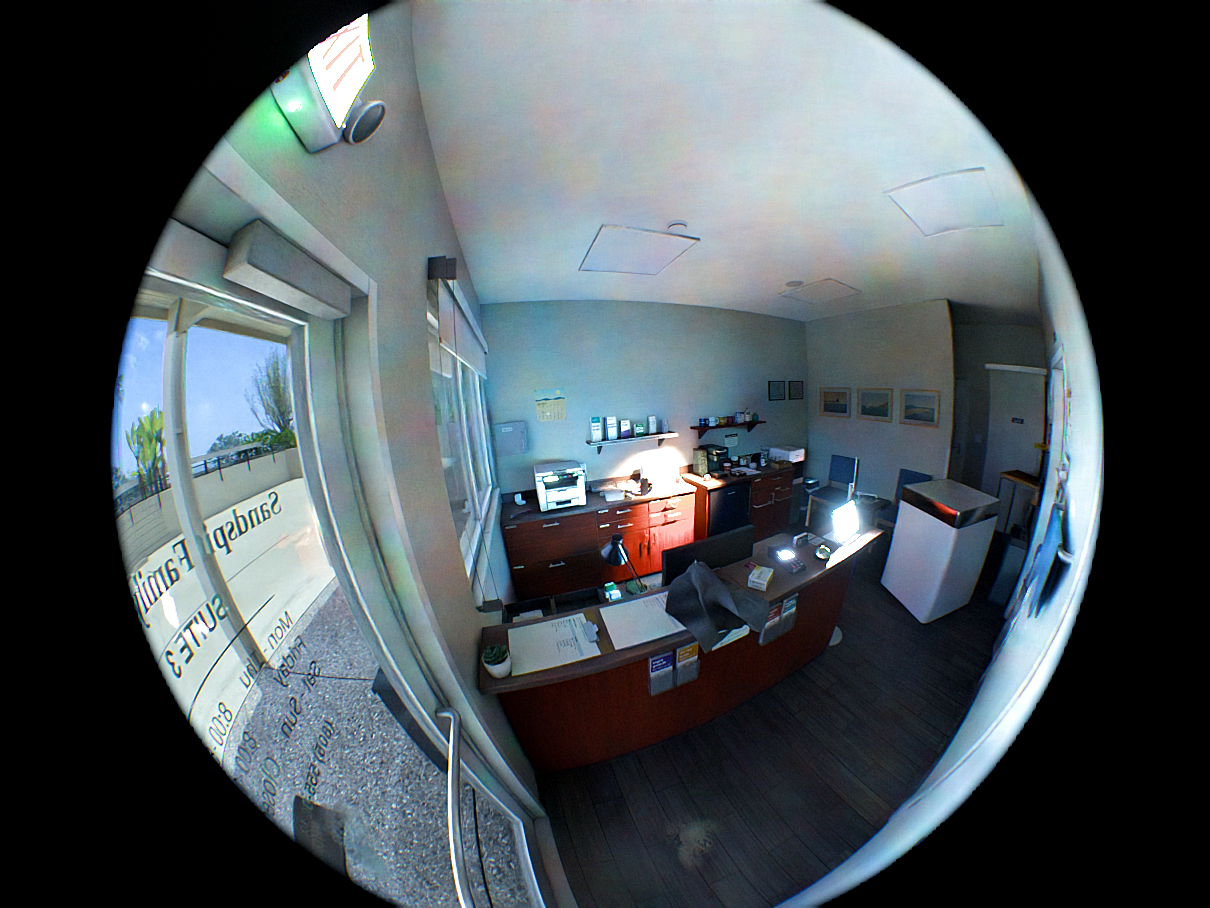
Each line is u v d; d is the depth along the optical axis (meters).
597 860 0.561
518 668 0.760
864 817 0.376
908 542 1.749
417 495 0.647
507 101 0.514
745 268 1.991
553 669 0.764
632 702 1.048
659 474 3.135
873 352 2.721
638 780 1.005
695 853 0.549
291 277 0.203
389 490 0.487
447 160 0.718
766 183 0.948
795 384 3.690
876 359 2.702
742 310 3.249
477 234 1.309
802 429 3.876
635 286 2.438
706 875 0.409
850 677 1.302
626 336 2.906
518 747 0.921
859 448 3.121
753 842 0.529
